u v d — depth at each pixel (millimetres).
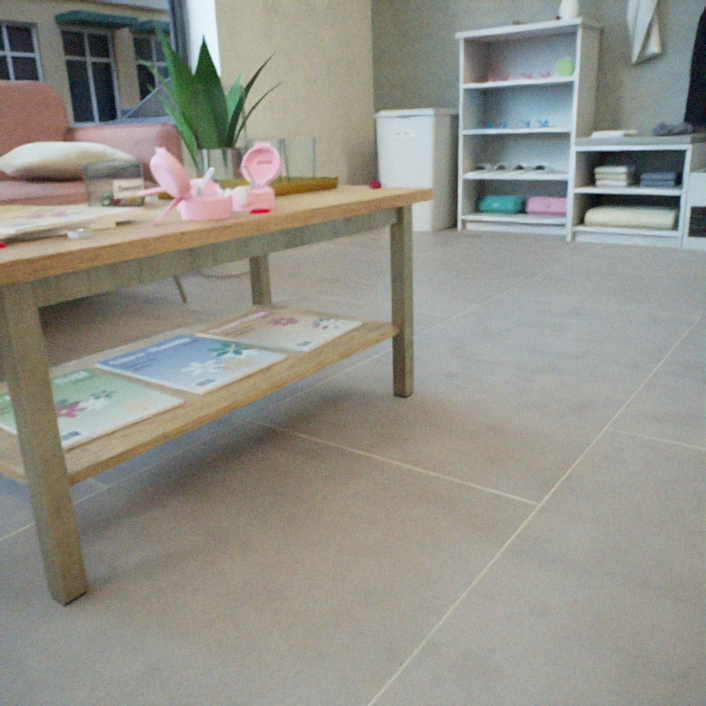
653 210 3202
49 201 1882
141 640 789
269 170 1132
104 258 787
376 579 882
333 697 700
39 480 797
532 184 3829
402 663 742
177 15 3260
